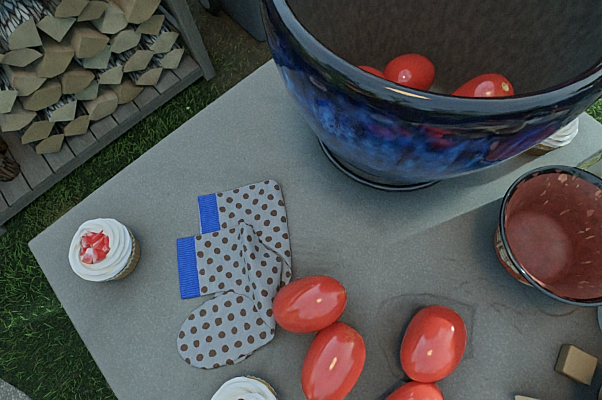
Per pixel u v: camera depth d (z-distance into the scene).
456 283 0.366
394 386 0.336
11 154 1.358
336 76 0.195
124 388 0.347
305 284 0.320
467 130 0.189
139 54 1.269
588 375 0.315
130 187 0.423
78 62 1.181
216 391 0.342
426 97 0.182
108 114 1.365
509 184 0.400
